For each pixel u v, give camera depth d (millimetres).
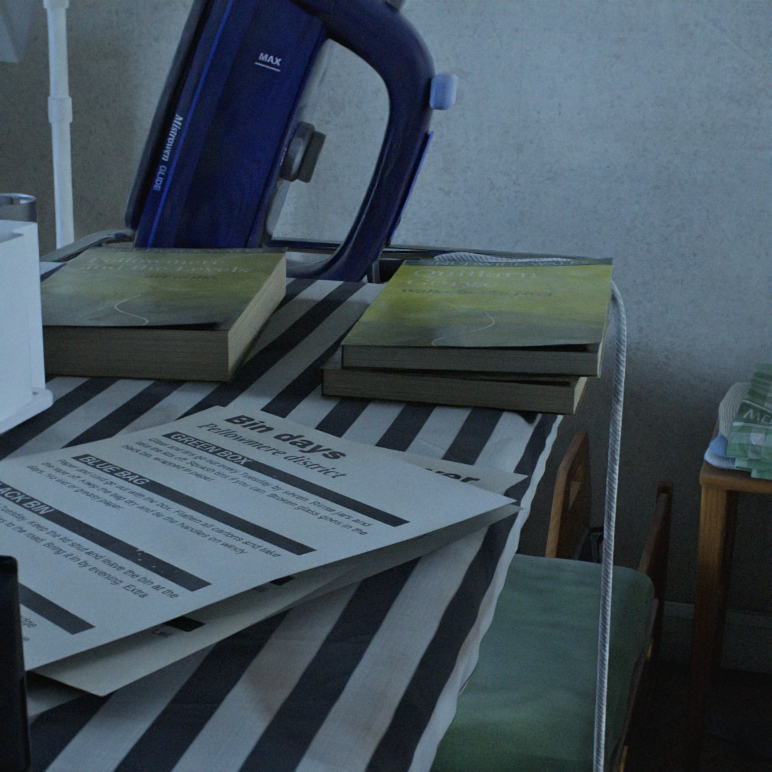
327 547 472
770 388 1829
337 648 432
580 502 1856
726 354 1998
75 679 395
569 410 646
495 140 1997
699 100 1916
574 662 1337
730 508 1981
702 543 1754
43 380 658
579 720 1243
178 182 935
